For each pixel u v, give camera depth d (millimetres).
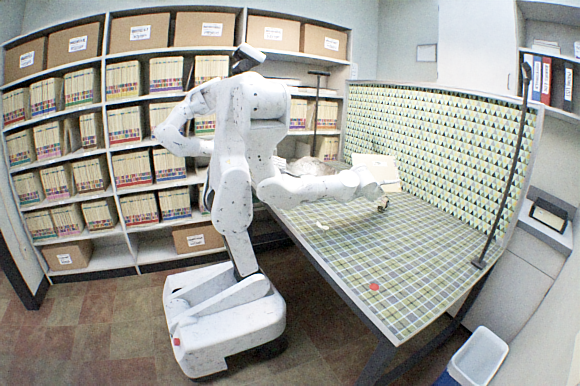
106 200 1344
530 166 666
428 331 1259
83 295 1252
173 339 841
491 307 977
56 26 704
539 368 246
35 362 592
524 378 287
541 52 653
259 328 945
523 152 702
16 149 836
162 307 1364
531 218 836
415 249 837
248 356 1131
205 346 824
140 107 1336
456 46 1150
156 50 1125
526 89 457
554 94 782
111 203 1452
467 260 754
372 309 576
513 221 767
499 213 632
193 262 1804
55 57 793
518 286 830
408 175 1375
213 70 1368
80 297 1225
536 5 546
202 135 1510
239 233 897
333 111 1879
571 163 774
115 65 1053
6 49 525
